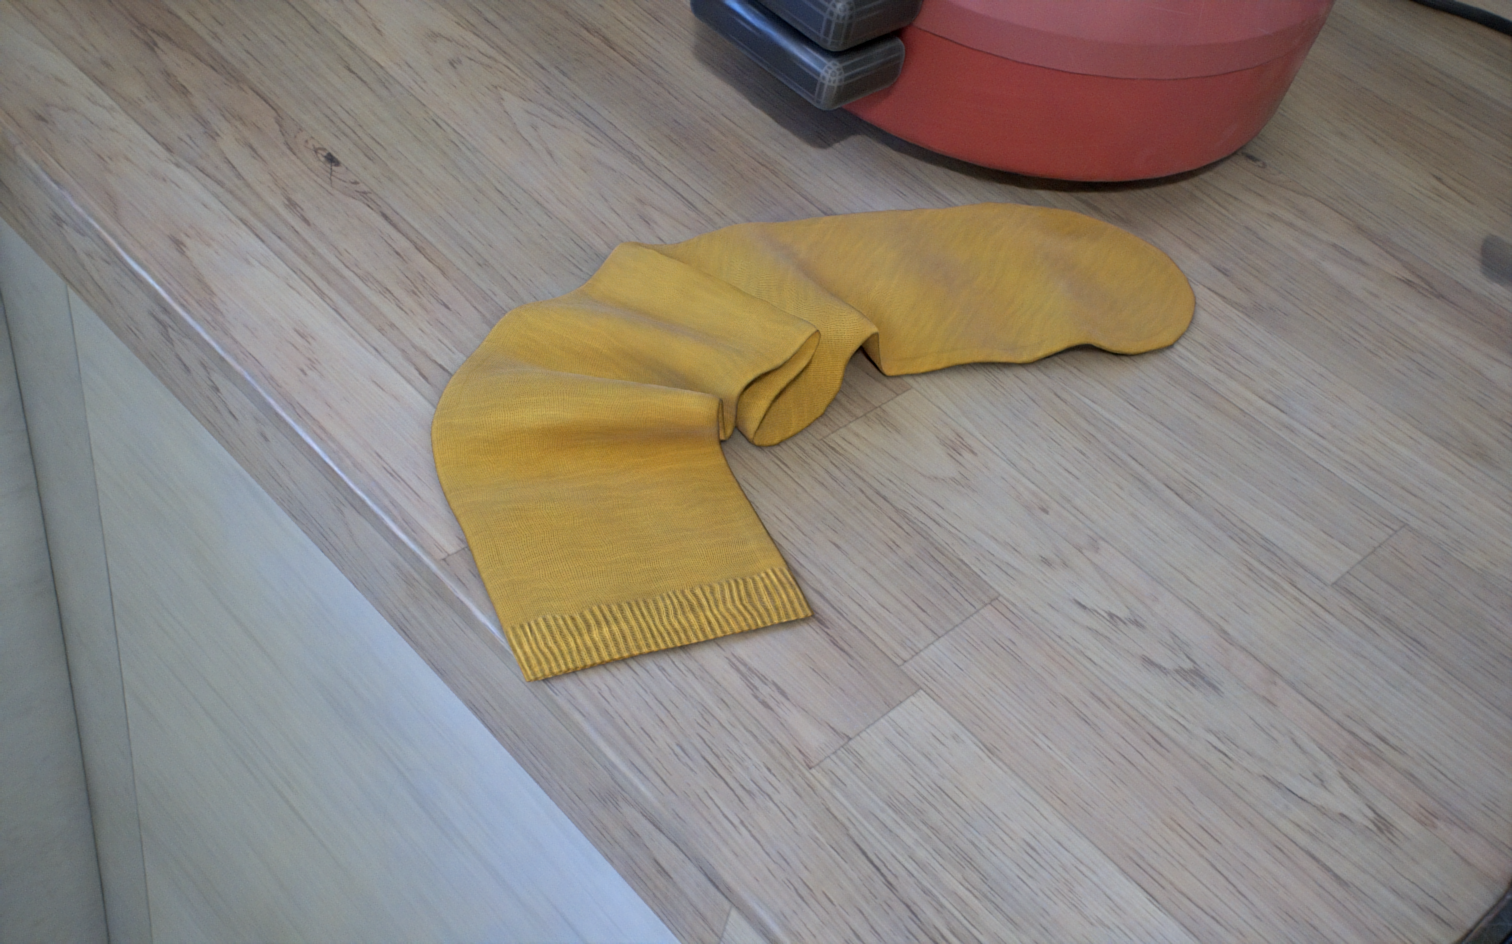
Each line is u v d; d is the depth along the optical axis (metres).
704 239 0.536
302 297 0.489
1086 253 0.571
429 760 0.584
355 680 0.604
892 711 0.420
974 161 0.578
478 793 0.564
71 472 0.749
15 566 0.815
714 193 0.562
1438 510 0.512
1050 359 0.531
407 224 0.521
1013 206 0.581
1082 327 0.530
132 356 0.631
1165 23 0.542
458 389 0.461
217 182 0.519
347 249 0.508
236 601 0.660
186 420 0.619
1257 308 0.570
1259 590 0.474
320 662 0.622
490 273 0.512
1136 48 0.543
